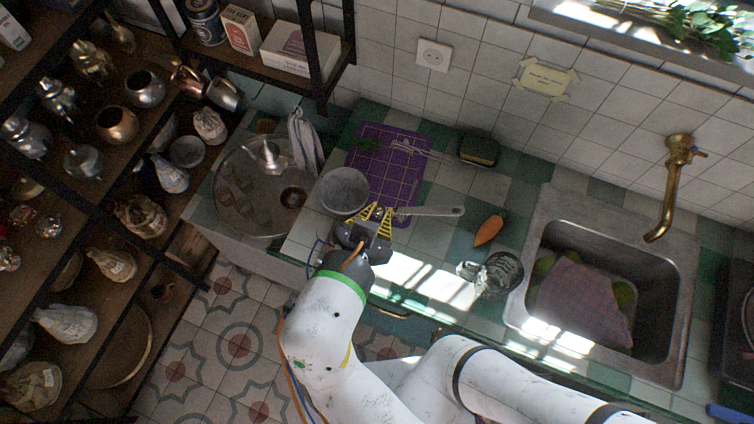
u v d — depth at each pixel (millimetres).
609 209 1158
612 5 727
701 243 1122
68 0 882
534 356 1015
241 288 1950
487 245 1121
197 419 1738
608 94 934
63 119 1256
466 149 1181
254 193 1511
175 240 1715
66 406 1299
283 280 1836
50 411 1292
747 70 691
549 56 911
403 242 1125
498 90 1057
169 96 1286
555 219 1147
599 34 742
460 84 1092
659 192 1142
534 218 1146
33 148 1140
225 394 1776
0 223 1126
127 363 1684
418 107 1240
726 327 973
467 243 1124
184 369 1814
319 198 1175
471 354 817
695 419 956
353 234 749
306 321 630
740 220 1106
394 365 1094
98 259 1305
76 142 1186
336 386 681
